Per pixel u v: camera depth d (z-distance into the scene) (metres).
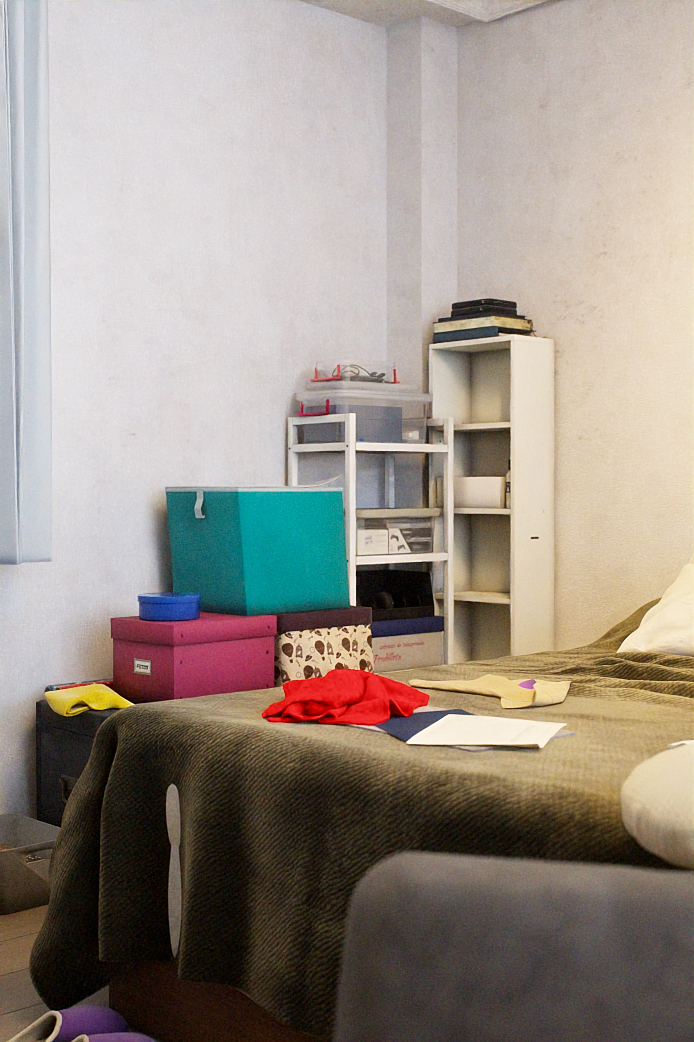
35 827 3.474
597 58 4.061
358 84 4.411
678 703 2.562
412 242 4.415
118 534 3.809
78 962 2.527
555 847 1.760
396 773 2.008
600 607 4.083
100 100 3.751
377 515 4.037
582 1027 1.026
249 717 2.438
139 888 2.445
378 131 4.474
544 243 4.223
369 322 4.458
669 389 3.890
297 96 4.235
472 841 1.862
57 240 3.665
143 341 3.858
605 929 1.066
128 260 3.820
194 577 3.733
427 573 4.243
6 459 3.301
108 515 3.786
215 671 3.453
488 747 2.133
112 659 3.801
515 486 4.064
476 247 4.435
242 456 4.106
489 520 4.382
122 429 3.814
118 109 3.791
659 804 1.539
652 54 3.916
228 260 4.060
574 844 1.737
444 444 4.222
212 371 4.025
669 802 1.530
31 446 3.396
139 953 2.433
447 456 4.212
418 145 4.389
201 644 3.419
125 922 2.439
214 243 4.024
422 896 1.123
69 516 3.702
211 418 4.025
